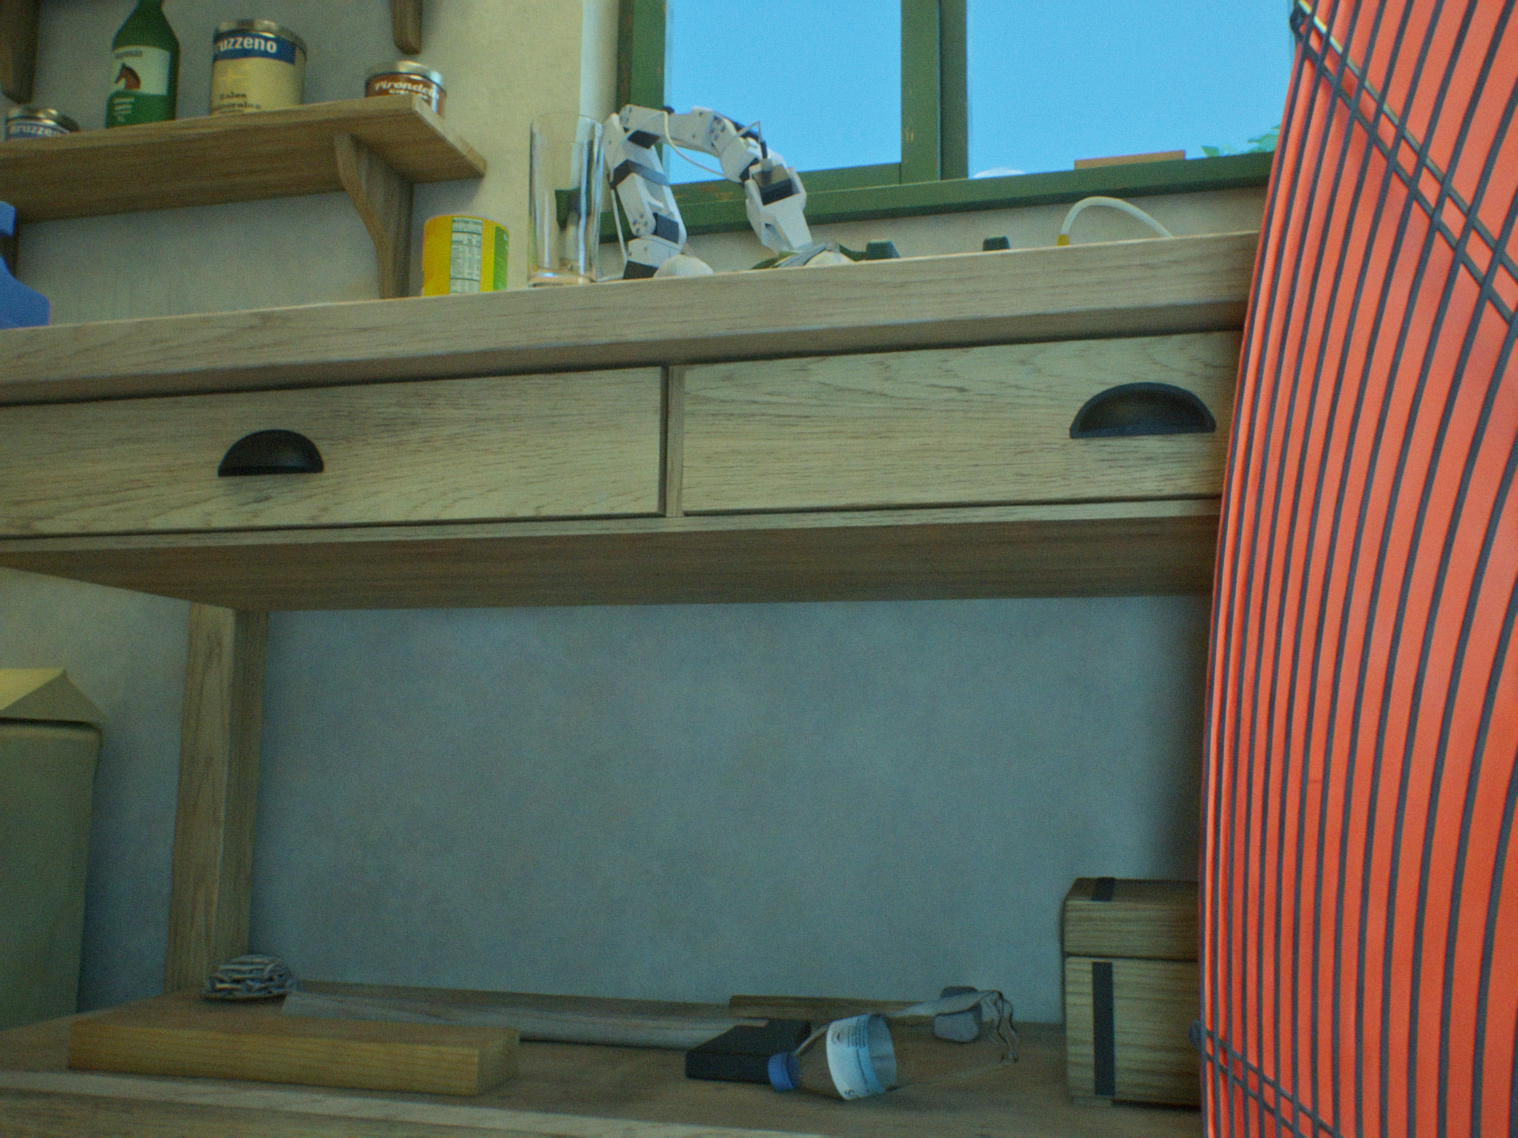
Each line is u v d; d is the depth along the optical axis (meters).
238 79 1.831
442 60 1.941
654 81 1.959
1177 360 1.047
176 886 1.747
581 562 1.323
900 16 1.879
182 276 2.001
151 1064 1.207
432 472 1.192
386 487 1.201
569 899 1.727
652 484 1.139
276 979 1.582
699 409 1.138
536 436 1.172
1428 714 0.364
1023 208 1.702
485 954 1.745
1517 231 0.322
